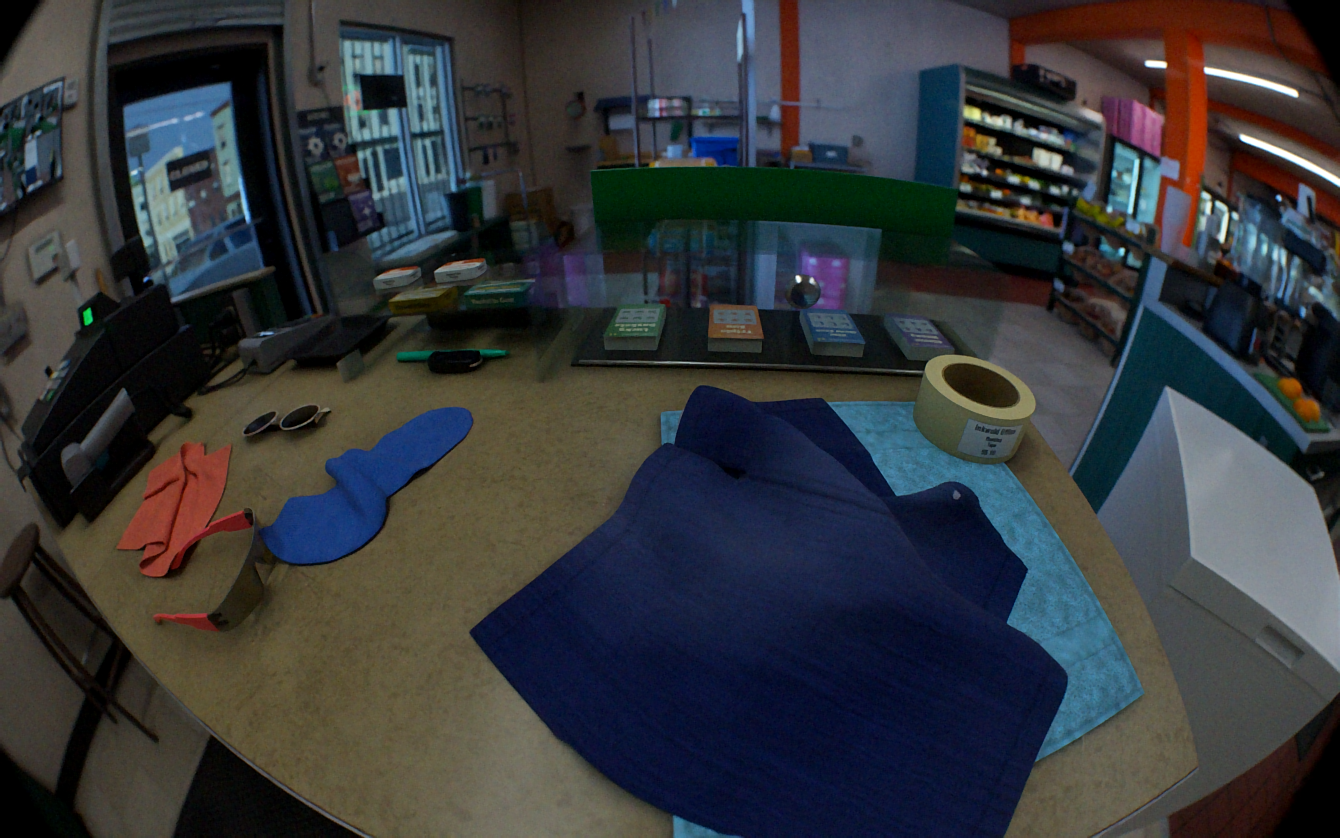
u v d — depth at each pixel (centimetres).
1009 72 336.0
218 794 52.2
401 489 35.1
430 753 17.7
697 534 26.8
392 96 229.1
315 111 171.9
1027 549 25.9
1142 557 41.9
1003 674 17.1
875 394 44.4
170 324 47.4
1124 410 101.6
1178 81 114.3
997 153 342.7
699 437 35.1
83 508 24.8
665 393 45.9
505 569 28.6
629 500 32.4
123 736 46.7
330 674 20.7
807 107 416.5
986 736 15.6
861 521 24.9
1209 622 24.2
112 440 35.4
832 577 22.4
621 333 52.8
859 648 20.5
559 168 486.0
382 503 32.4
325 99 176.3
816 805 15.1
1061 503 29.5
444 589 27.0
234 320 63.7
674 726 18.5
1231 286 53.0
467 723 19.5
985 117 333.3
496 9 328.1
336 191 197.2
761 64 395.3
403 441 39.9
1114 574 22.5
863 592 20.9
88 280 67.9
